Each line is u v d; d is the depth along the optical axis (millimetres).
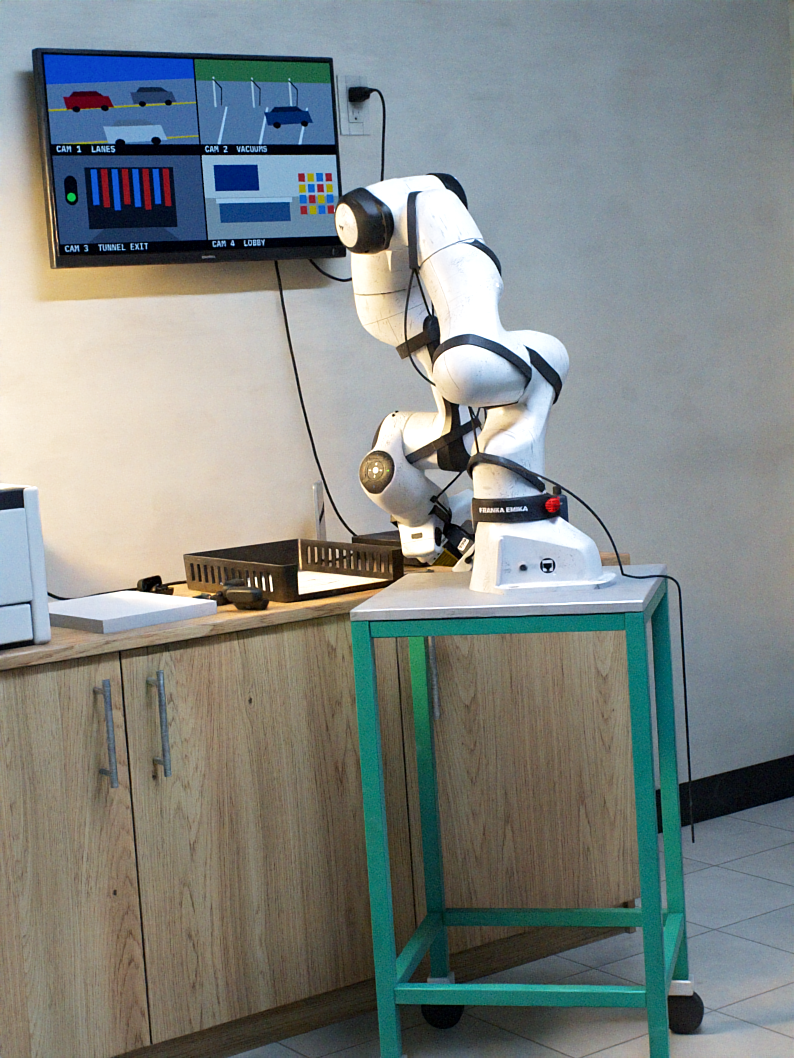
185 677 3088
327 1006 3314
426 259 2940
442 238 2923
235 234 3601
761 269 4513
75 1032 3003
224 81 3574
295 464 3792
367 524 3898
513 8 4057
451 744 3404
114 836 3027
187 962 3113
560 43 4134
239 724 3150
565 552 2889
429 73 3939
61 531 3508
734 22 4427
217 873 3138
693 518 4421
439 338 3139
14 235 3431
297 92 3666
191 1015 3122
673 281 4354
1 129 3409
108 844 3022
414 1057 3147
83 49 3410
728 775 4516
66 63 3390
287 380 3773
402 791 3346
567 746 3560
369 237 2994
